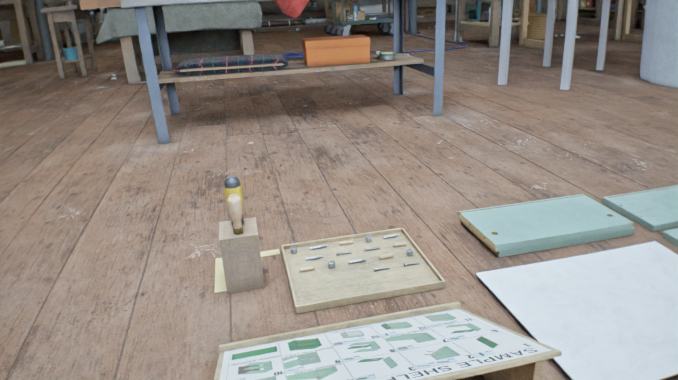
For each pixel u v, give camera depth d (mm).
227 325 883
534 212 1180
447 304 877
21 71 4743
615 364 726
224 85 3289
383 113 2349
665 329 789
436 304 911
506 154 1694
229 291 975
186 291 992
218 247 1160
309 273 1020
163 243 1191
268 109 2544
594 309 855
